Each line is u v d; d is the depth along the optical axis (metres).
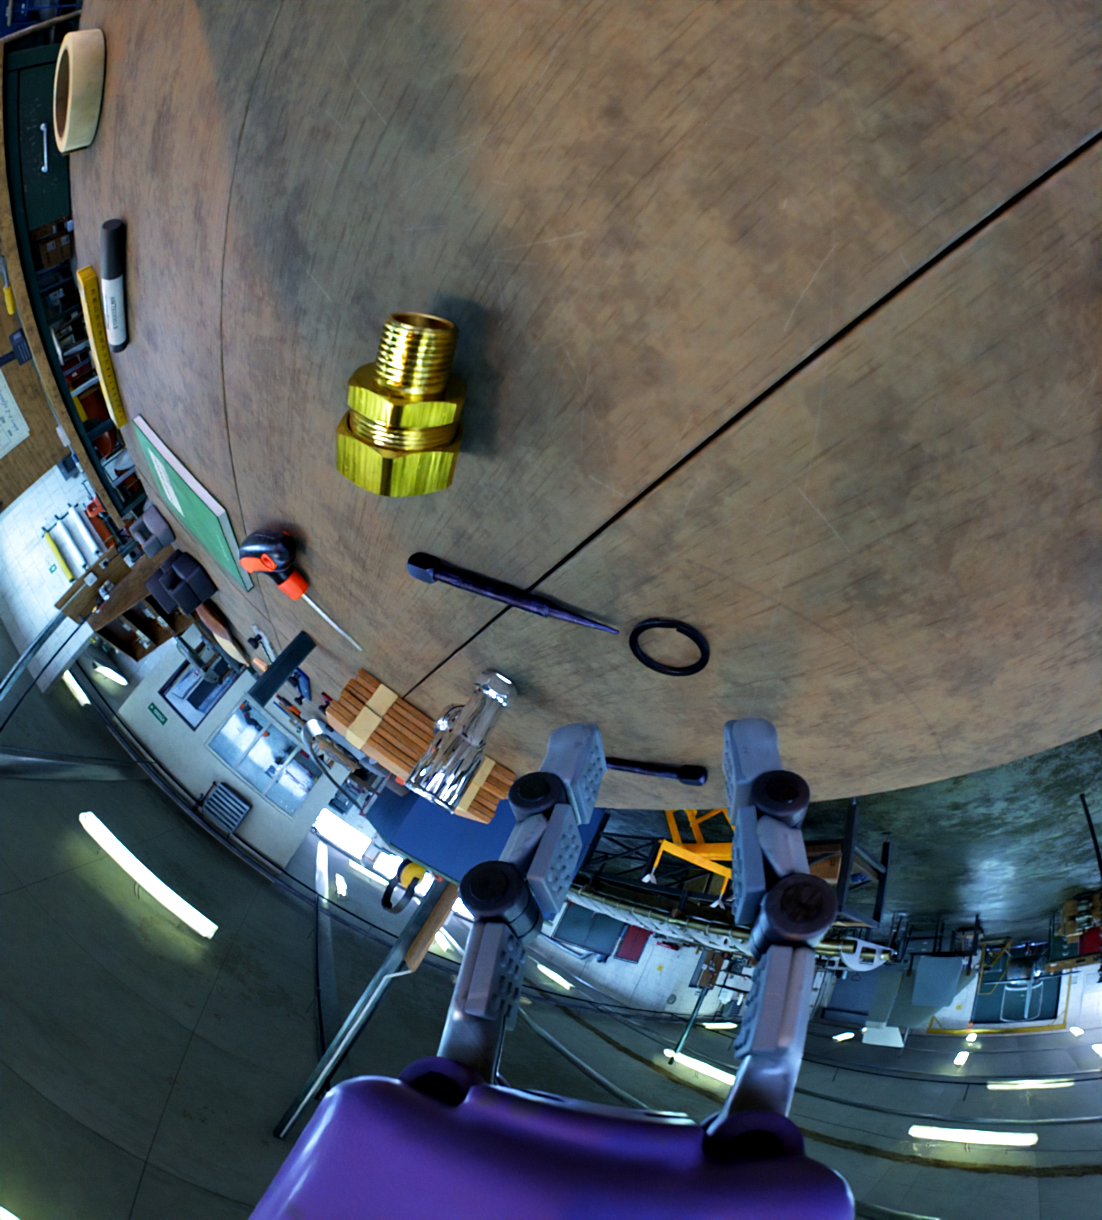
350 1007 2.271
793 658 0.125
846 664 0.115
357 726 0.339
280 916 3.285
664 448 0.097
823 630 0.112
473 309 0.090
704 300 0.068
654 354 0.081
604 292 0.075
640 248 0.064
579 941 6.380
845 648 0.112
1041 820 0.931
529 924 0.061
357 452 0.094
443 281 0.086
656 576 0.130
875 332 0.054
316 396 0.137
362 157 0.061
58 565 2.761
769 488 0.092
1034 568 0.059
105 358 0.209
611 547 0.130
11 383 0.493
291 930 3.135
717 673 0.149
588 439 0.105
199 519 0.311
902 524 0.078
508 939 0.053
